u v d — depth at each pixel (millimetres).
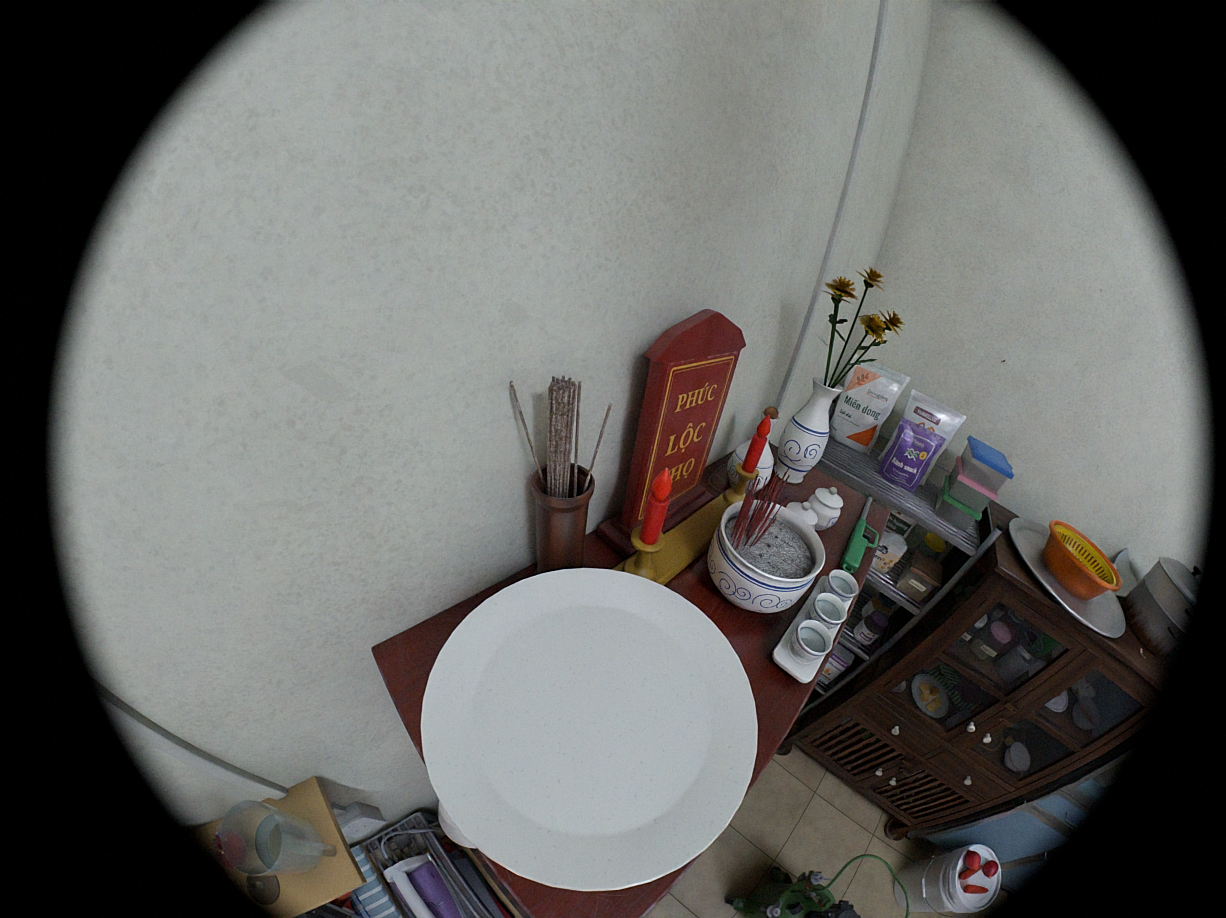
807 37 300
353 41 99
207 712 184
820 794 1255
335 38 92
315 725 298
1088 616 497
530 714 245
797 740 1340
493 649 285
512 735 229
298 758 291
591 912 165
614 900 176
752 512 498
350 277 177
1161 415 456
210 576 171
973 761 746
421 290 215
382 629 325
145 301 92
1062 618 540
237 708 211
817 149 454
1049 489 790
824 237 627
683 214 346
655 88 238
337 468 227
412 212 183
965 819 784
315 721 296
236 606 194
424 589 346
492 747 218
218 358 137
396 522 287
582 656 296
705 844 169
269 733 248
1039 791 562
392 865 415
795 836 1094
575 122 218
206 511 159
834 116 439
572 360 347
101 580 99
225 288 125
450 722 221
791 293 635
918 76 616
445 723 218
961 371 933
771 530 470
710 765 226
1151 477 506
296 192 130
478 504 350
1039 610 588
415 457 274
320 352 185
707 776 218
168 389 119
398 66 124
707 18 217
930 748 869
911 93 630
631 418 467
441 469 298
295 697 265
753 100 315
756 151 366
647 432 415
